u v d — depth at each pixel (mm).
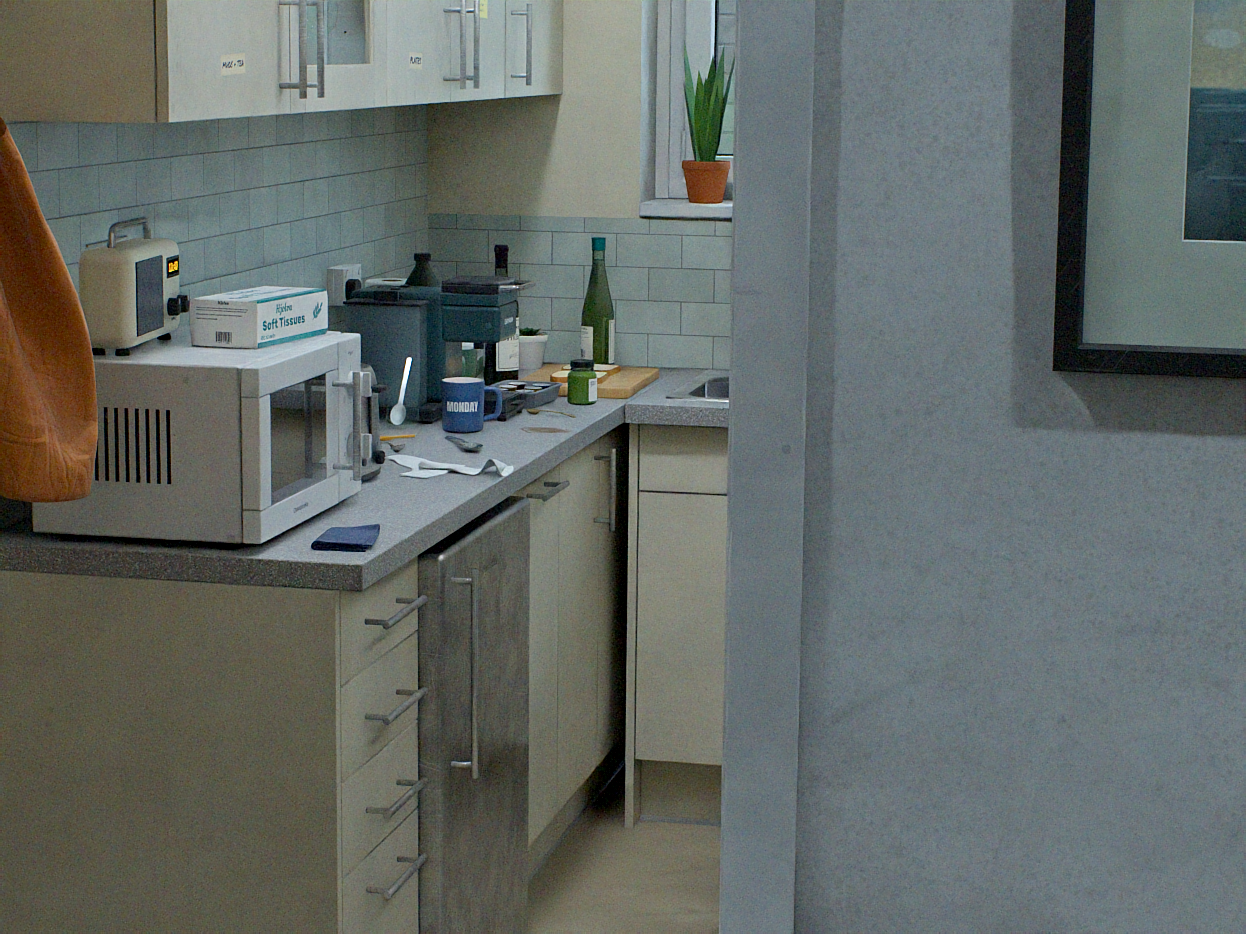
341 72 4308
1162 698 2263
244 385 3664
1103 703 2275
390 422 4977
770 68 2236
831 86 2241
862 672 2318
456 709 4149
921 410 2269
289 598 3668
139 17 3580
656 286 5826
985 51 2208
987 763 2306
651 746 5417
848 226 2257
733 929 2369
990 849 2318
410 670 4028
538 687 4844
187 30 3646
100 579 3728
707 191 5793
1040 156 2211
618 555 5477
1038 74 2201
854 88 2237
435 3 4814
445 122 5880
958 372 2256
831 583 2311
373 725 3855
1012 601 2278
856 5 2225
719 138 5827
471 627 4087
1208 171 2170
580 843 5351
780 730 2329
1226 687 2249
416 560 4032
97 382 3713
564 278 5869
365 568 3652
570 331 5886
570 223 5846
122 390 3706
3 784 3816
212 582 3692
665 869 5189
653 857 5265
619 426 5427
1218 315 2189
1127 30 2162
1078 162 2179
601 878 5129
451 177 5897
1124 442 2234
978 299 2243
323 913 3735
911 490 2282
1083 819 2295
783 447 2287
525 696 4587
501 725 4432
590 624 5247
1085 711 2279
